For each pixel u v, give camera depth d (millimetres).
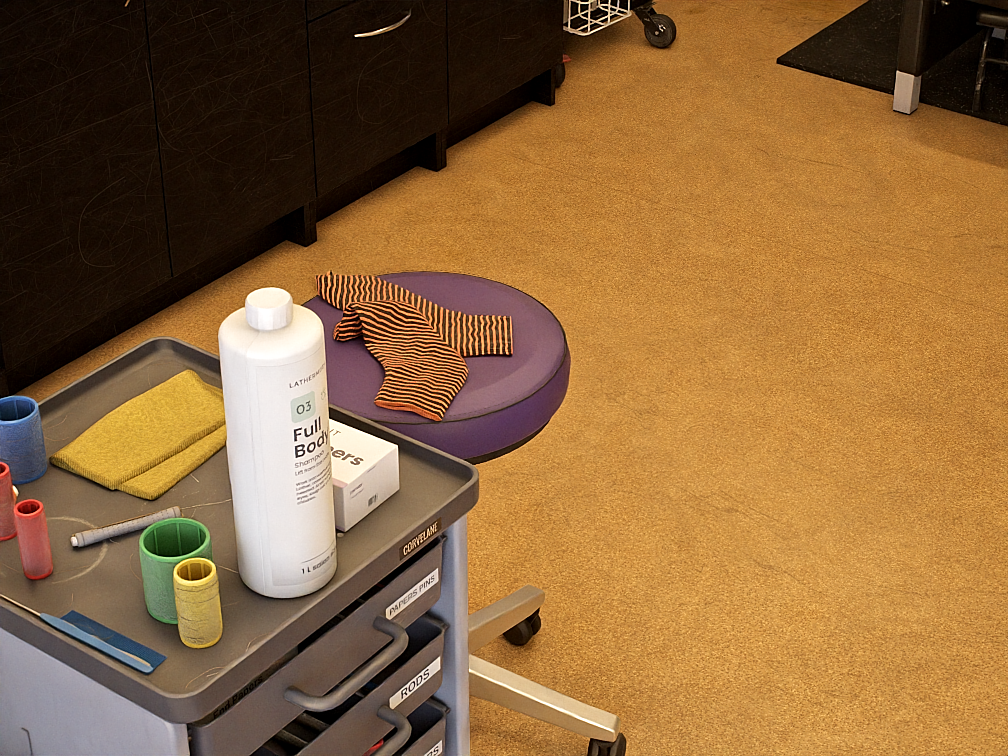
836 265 3690
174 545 1553
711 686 2692
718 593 2863
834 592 2864
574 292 3606
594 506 3044
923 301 3576
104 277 3301
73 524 1640
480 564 2921
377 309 2250
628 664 2730
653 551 2948
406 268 3683
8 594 1562
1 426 1659
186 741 1477
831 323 3511
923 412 3266
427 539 1627
